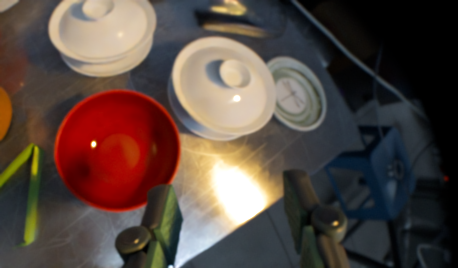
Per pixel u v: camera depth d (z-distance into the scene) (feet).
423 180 2.671
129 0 0.699
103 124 0.952
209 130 0.941
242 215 1.056
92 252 1.080
